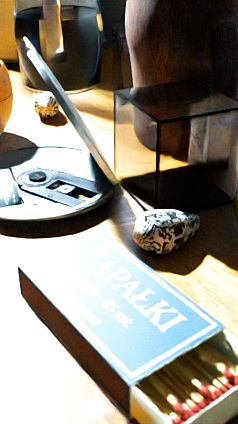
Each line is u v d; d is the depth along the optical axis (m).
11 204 0.397
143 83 0.485
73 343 0.274
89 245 0.328
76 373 0.268
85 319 0.269
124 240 0.373
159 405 0.239
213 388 0.246
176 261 0.350
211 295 0.320
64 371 0.269
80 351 0.269
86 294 0.287
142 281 0.296
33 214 0.384
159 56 0.449
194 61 0.440
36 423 0.242
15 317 0.304
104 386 0.257
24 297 0.317
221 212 0.405
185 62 0.443
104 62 0.790
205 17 0.420
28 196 0.412
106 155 0.499
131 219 0.397
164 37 0.436
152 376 0.252
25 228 0.388
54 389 0.259
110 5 0.905
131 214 0.404
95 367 0.259
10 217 0.380
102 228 0.387
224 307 0.310
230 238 0.374
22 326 0.298
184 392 0.245
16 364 0.273
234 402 0.236
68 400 0.253
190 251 0.360
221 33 0.415
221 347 0.269
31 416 0.246
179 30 0.428
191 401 0.239
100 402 0.252
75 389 0.259
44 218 0.379
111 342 0.255
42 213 0.385
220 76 0.419
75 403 0.252
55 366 0.272
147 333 0.260
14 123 0.574
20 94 0.661
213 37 0.415
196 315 0.271
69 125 0.567
